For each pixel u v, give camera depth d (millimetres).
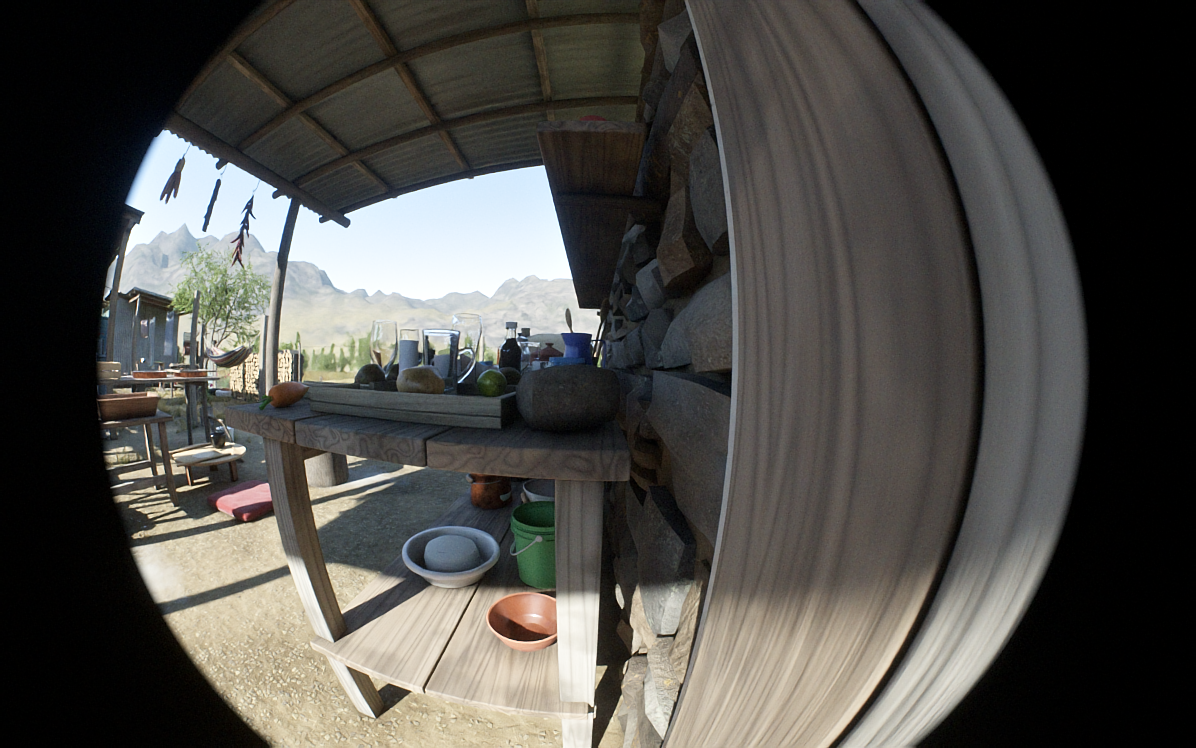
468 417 406
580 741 391
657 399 462
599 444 352
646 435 675
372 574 1037
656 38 499
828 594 69
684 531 423
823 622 66
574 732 390
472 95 1505
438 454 326
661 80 506
